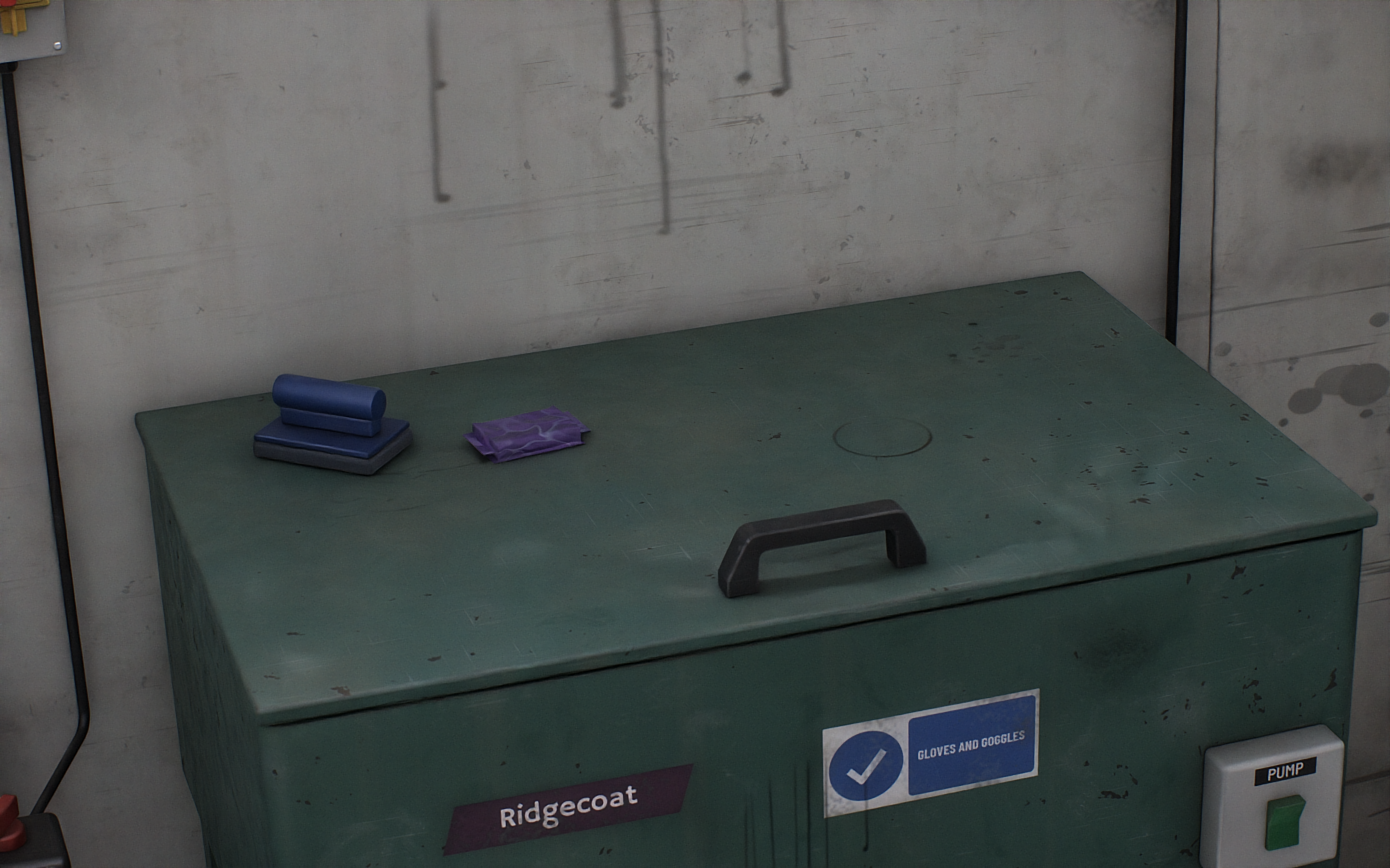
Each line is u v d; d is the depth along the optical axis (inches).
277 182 96.78
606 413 94.90
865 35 100.96
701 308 102.85
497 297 100.50
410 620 82.74
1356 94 107.42
